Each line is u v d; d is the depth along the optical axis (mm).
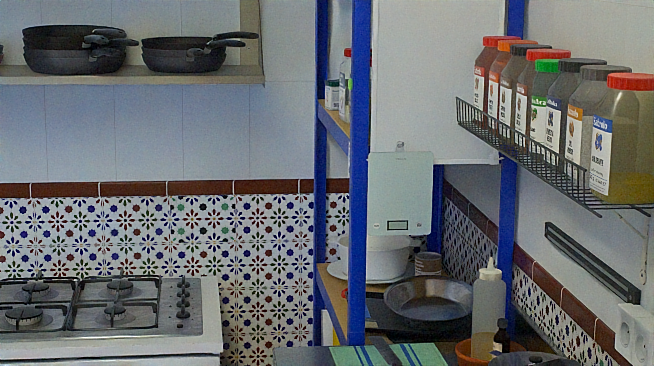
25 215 3350
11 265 3375
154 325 2910
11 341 2845
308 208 3451
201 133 3365
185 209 3405
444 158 2612
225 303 3481
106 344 2839
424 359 2575
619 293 2013
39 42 2996
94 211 3372
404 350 2631
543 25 2475
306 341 3539
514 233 2720
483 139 2371
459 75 2576
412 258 3525
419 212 2611
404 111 2577
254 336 3514
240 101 3360
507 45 2344
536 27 2525
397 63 2552
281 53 3345
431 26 2544
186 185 3382
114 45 2937
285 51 3346
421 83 2569
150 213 3394
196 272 3449
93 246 3394
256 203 3428
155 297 3196
